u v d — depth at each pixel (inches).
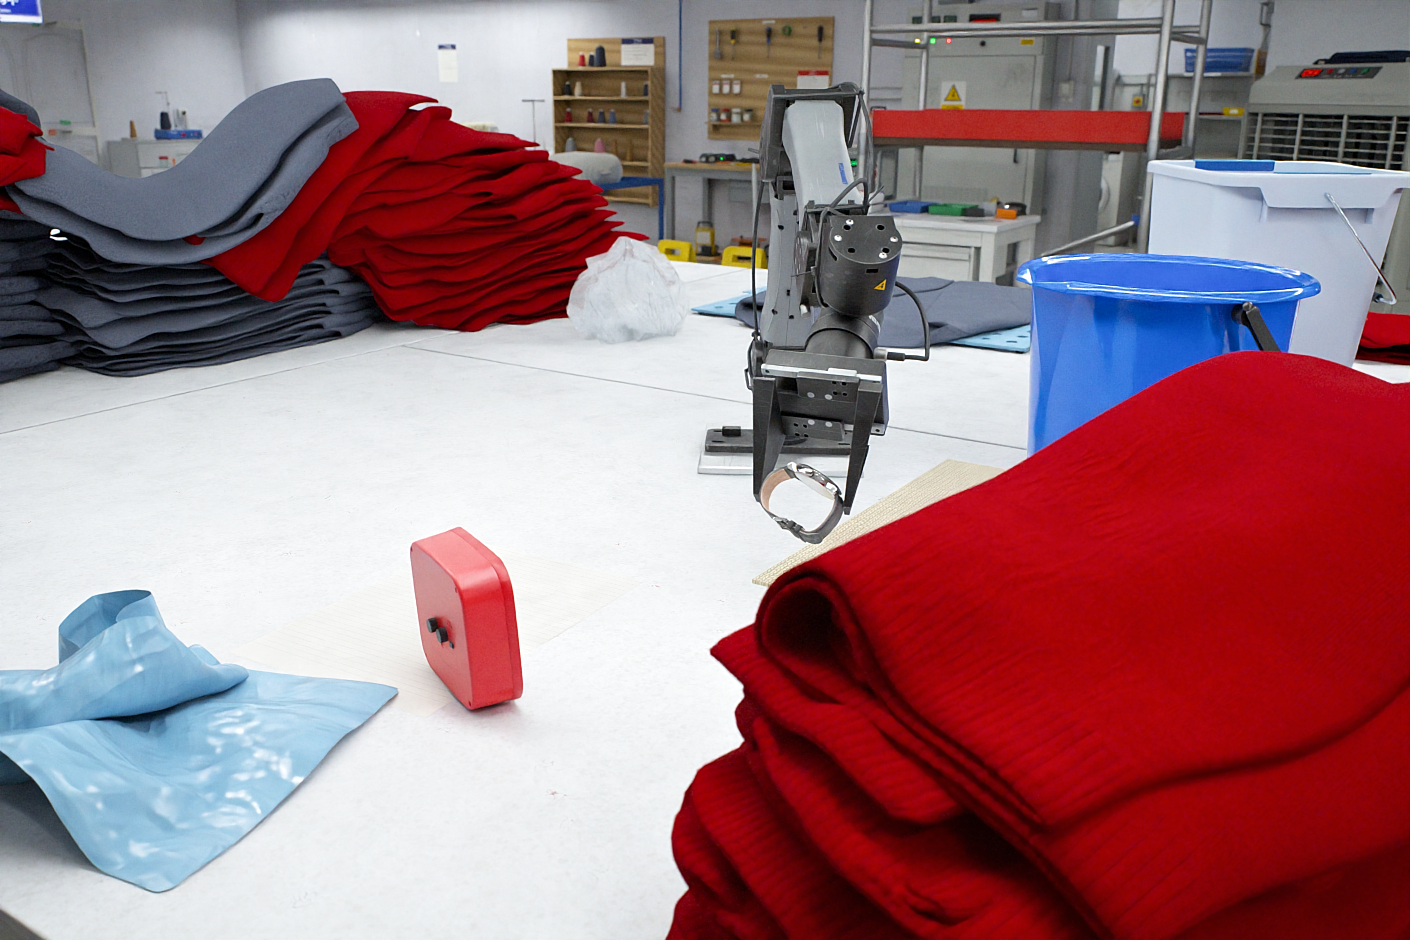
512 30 377.52
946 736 20.03
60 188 69.66
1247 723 20.24
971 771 19.44
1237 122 418.65
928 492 53.51
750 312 93.18
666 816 29.80
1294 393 27.39
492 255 92.03
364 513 51.00
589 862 28.01
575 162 249.05
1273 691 20.82
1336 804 19.39
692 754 32.59
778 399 39.76
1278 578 22.44
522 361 79.74
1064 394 44.89
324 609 41.54
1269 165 71.22
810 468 37.74
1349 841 19.05
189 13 431.25
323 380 74.27
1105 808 19.00
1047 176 296.74
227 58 446.69
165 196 77.62
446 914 26.22
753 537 48.47
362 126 82.17
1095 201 314.34
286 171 78.41
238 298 82.13
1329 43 194.85
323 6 420.97
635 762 32.19
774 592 23.19
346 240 84.32
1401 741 20.27
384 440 61.63
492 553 34.14
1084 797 18.79
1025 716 20.35
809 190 44.54
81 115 405.35
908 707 20.84
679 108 348.48
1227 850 18.73
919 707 20.60
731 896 21.43
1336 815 19.27
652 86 346.01
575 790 30.89
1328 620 21.79
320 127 81.50
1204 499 24.55
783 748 21.95
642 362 79.61
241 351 81.87
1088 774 19.18
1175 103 428.16
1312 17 195.28
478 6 382.70
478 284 90.33
